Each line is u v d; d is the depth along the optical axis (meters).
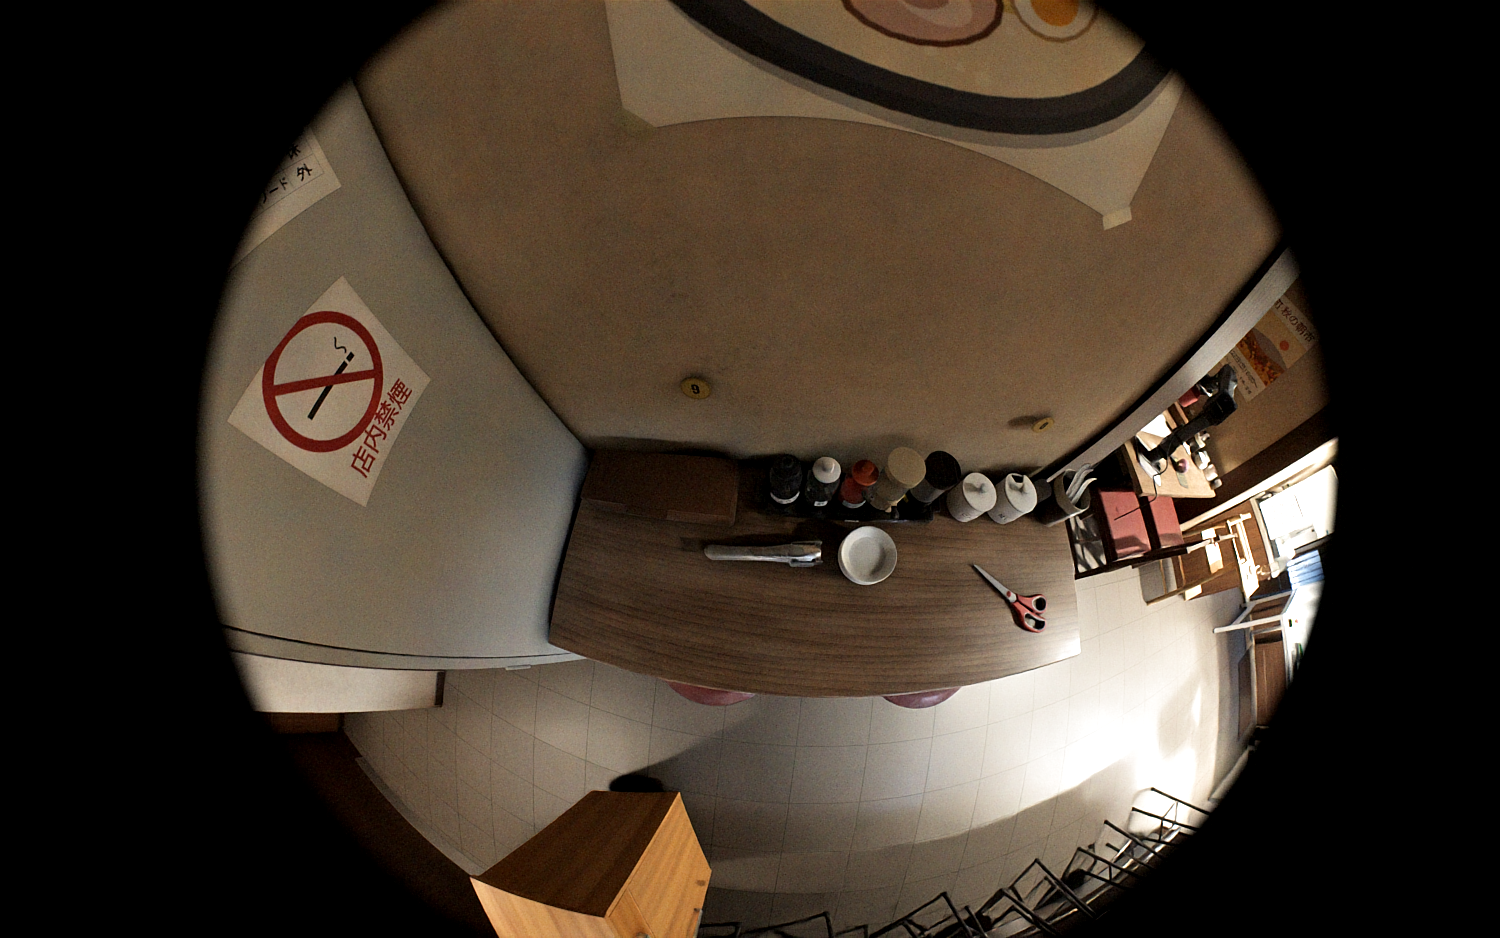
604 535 0.500
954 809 0.642
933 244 0.199
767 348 0.334
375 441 0.153
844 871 0.529
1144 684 0.677
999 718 0.853
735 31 0.070
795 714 0.975
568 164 0.148
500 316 0.287
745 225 0.210
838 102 0.113
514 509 0.378
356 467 0.131
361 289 0.103
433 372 0.219
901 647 0.402
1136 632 0.871
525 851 0.242
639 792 0.717
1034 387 0.313
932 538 0.487
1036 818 0.479
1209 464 0.619
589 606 0.437
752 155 0.156
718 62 0.090
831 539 0.494
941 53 0.063
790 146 0.148
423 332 0.193
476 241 0.190
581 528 0.505
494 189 0.147
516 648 0.343
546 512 0.456
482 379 0.298
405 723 0.638
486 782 0.618
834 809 0.730
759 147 0.150
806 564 0.451
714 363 0.362
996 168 0.124
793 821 0.707
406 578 0.182
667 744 0.897
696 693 0.585
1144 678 0.698
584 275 0.251
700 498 0.466
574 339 0.331
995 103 0.080
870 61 0.081
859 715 0.957
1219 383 0.352
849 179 0.166
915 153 0.136
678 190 0.182
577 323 0.308
